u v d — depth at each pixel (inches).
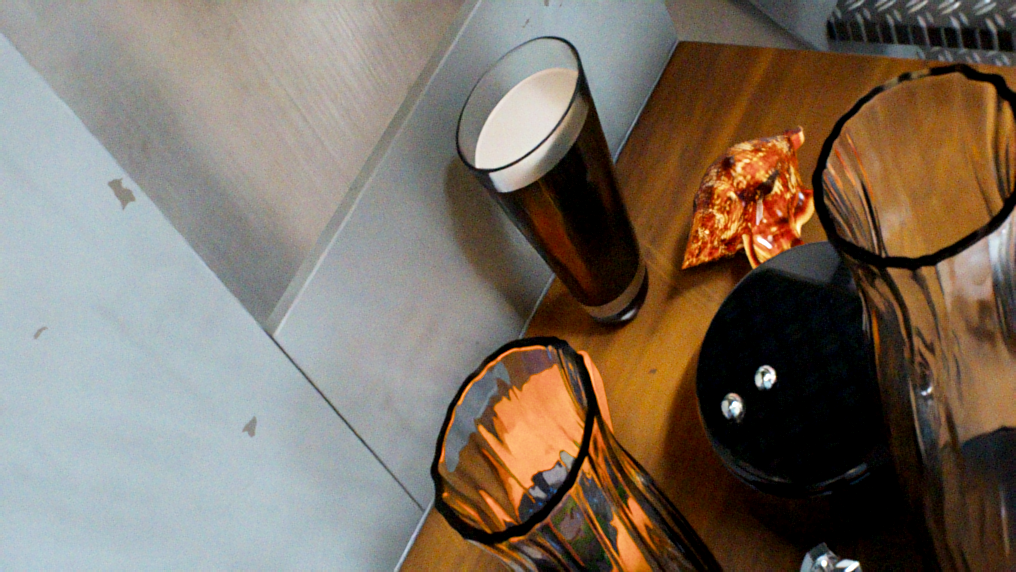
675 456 21.36
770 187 21.45
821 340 18.64
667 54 28.54
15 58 16.24
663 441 21.73
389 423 23.24
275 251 32.35
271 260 32.30
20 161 16.55
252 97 30.89
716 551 19.66
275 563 21.54
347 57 33.15
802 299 19.36
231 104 30.43
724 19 48.22
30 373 17.21
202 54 29.51
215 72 29.89
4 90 16.20
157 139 28.93
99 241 17.70
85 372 17.89
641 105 28.15
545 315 25.85
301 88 32.09
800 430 17.90
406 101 22.59
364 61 33.66
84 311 17.71
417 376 23.63
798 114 24.60
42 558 17.87
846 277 19.06
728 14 48.40
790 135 23.08
